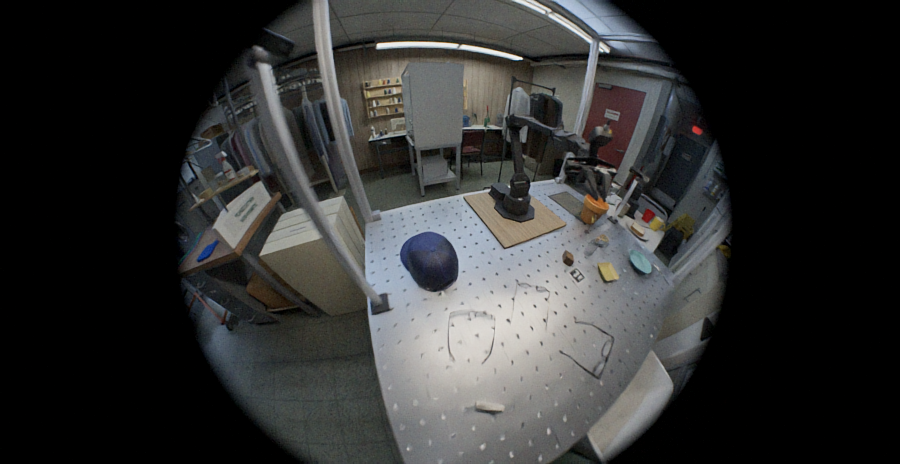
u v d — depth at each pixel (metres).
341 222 0.814
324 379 0.729
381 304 0.449
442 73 1.379
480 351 0.370
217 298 0.508
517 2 0.729
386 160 3.173
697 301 0.414
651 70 0.747
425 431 0.223
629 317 0.375
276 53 0.081
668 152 1.872
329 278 0.822
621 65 1.061
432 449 0.190
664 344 0.551
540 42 1.550
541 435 0.196
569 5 0.552
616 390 0.227
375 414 0.630
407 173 3.047
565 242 0.655
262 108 0.096
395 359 0.349
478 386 0.305
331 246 0.264
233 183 0.546
